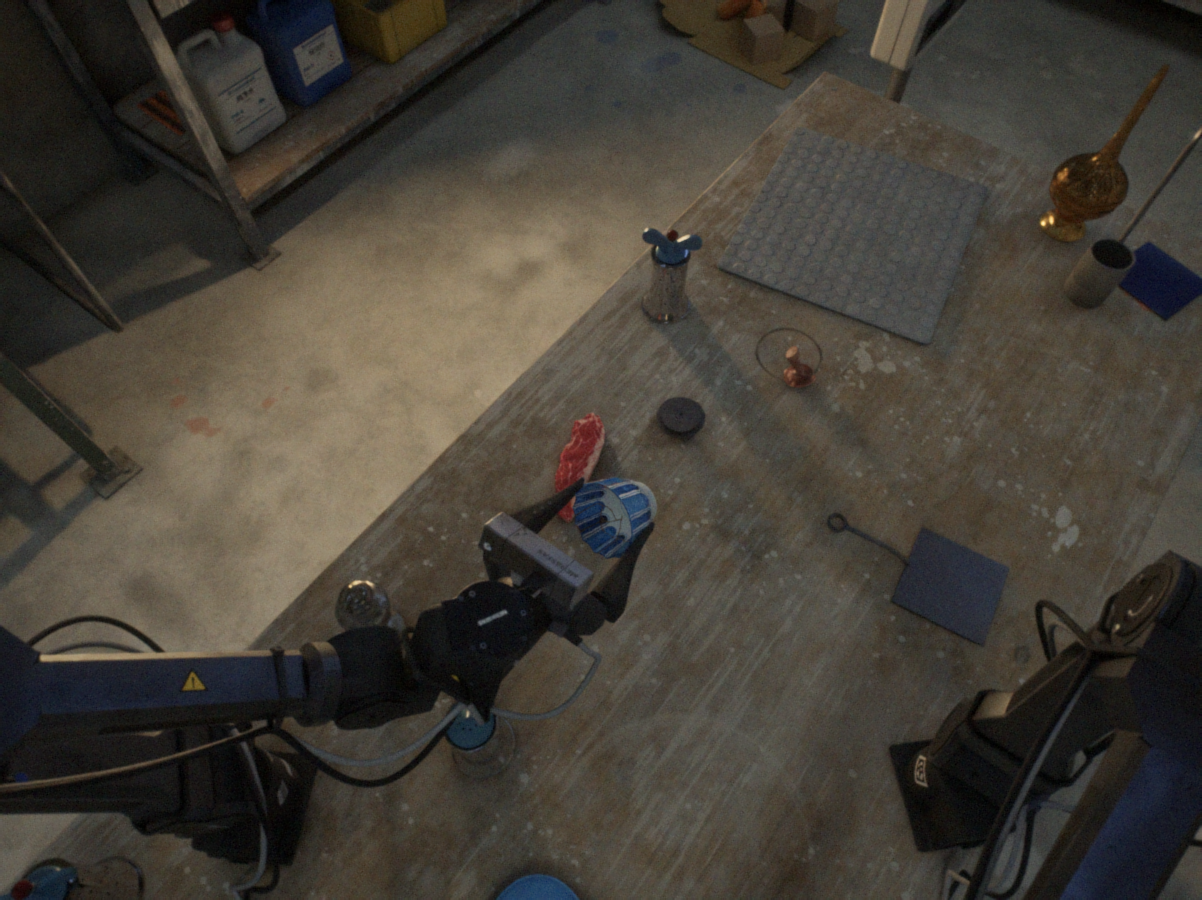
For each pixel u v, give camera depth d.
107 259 2.243
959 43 2.767
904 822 0.773
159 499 1.880
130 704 0.471
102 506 1.870
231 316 2.149
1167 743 0.402
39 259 2.240
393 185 2.398
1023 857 0.645
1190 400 1.018
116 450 1.936
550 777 0.790
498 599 0.579
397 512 0.929
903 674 0.843
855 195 1.186
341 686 0.557
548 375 1.026
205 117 2.101
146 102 2.259
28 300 2.168
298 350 2.096
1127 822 0.399
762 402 1.009
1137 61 2.729
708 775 0.792
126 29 2.218
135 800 0.581
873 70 2.690
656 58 2.709
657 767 0.795
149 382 2.042
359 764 0.562
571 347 1.048
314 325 2.137
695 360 1.040
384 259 2.254
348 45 2.402
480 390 2.040
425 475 0.953
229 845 0.677
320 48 2.187
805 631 0.865
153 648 0.656
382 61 2.367
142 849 0.755
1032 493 0.950
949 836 0.720
